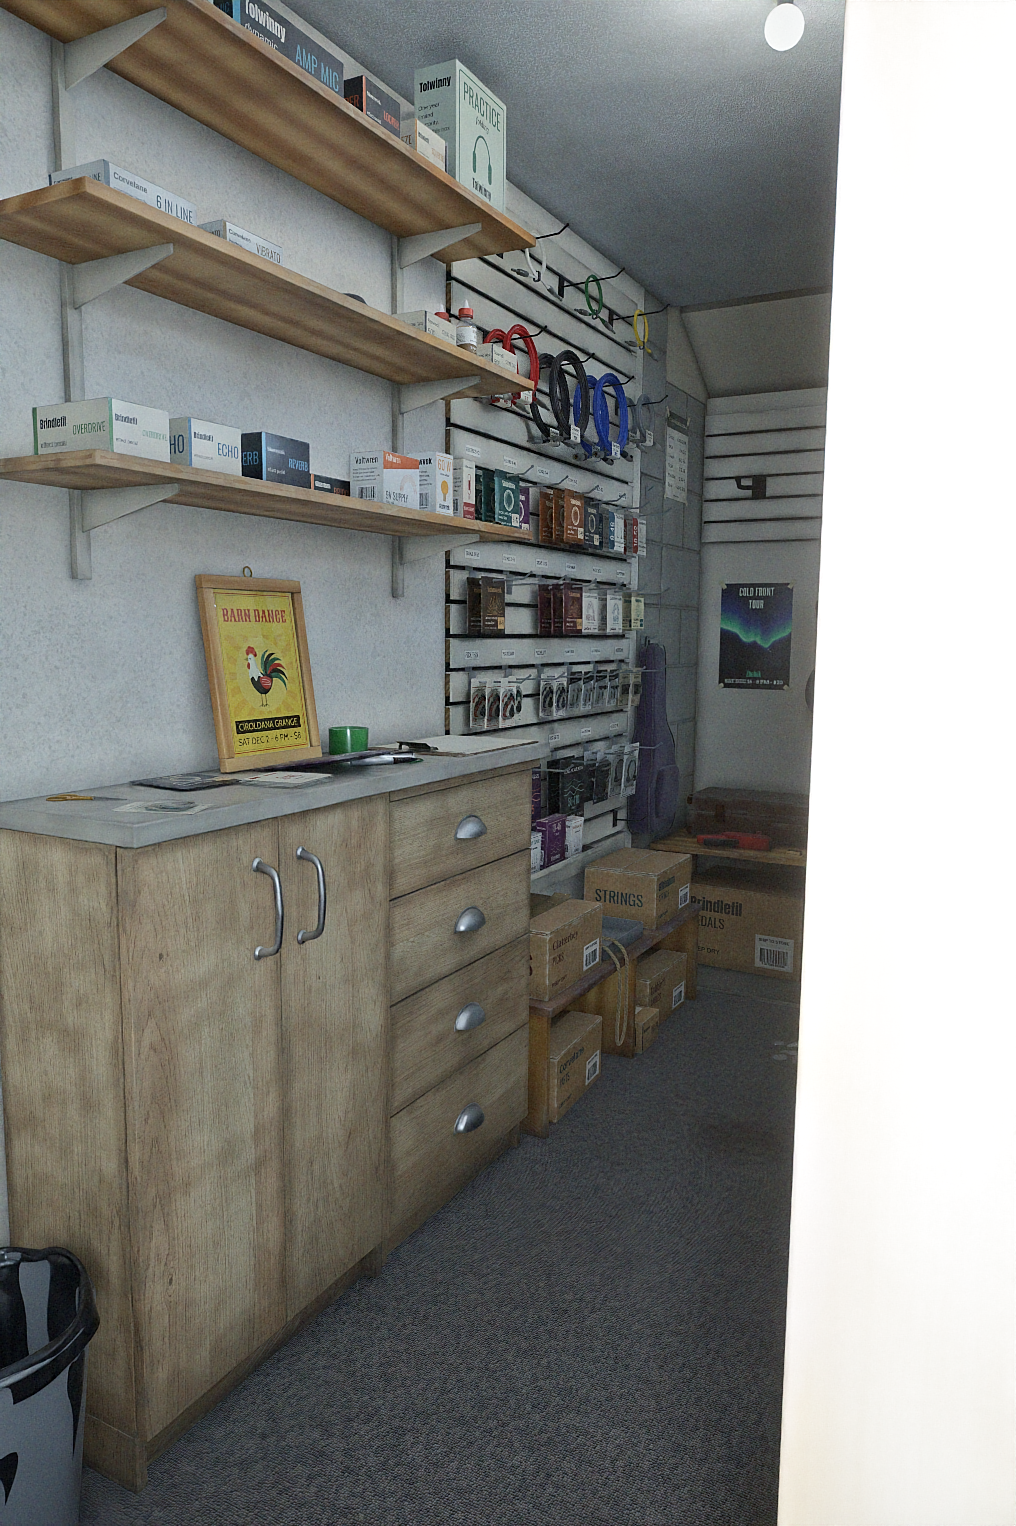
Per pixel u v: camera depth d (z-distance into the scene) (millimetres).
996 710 166
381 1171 1792
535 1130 2354
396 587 2144
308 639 1929
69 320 1425
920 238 164
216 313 1634
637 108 2103
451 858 1949
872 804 176
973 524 165
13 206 1239
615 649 3140
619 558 3165
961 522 166
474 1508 1358
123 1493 1376
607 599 2920
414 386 2087
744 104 2083
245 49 1397
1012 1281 173
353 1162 1718
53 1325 1351
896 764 174
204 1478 1402
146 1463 1384
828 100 2064
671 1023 3047
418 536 2118
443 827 1917
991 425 162
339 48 1895
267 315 1642
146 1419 1352
